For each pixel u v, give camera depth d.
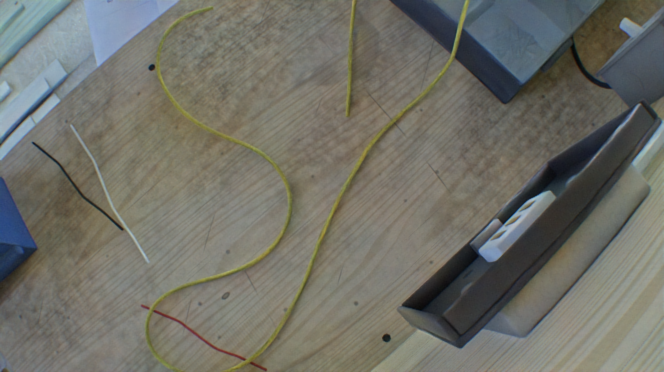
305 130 0.460
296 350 0.423
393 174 0.451
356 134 0.459
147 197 0.450
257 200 0.448
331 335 0.426
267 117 0.463
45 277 0.437
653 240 0.164
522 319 0.197
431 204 0.446
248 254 0.440
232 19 0.484
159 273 0.437
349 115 0.459
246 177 0.453
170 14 0.487
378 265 0.436
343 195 0.448
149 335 0.427
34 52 1.273
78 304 0.432
